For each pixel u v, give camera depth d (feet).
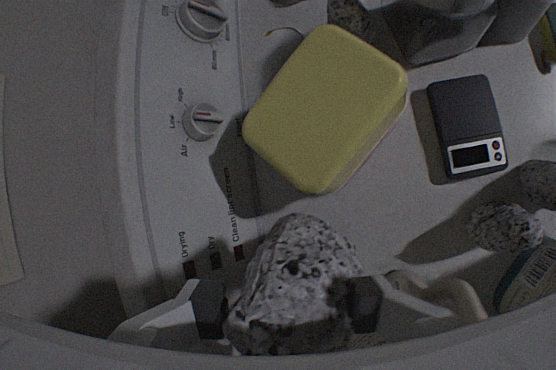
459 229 0.845
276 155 0.621
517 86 0.705
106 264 0.925
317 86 0.568
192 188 0.823
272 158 0.627
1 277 0.459
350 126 0.556
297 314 0.247
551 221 0.708
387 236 0.939
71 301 0.716
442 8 0.487
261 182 1.086
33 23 0.534
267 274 0.278
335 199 0.991
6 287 0.472
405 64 0.844
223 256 0.908
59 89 0.717
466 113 0.742
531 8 0.479
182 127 0.796
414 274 0.882
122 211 0.616
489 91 0.702
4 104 0.491
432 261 0.890
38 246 0.624
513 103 0.721
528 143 0.718
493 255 0.805
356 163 0.699
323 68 0.558
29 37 0.535
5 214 0.506
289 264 0.299
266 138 0.625
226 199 0.943
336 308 0.294
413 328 0.214
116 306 0.928
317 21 0.929
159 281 0.687
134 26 0.617
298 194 1.038
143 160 0.677
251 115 0.632
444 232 0.866
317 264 0.320
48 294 0.626
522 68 0.685
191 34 0.795
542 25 0.602
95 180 0.919
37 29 0.559
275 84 0.601
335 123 0.566
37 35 0.567
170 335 0.200
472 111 0.734
